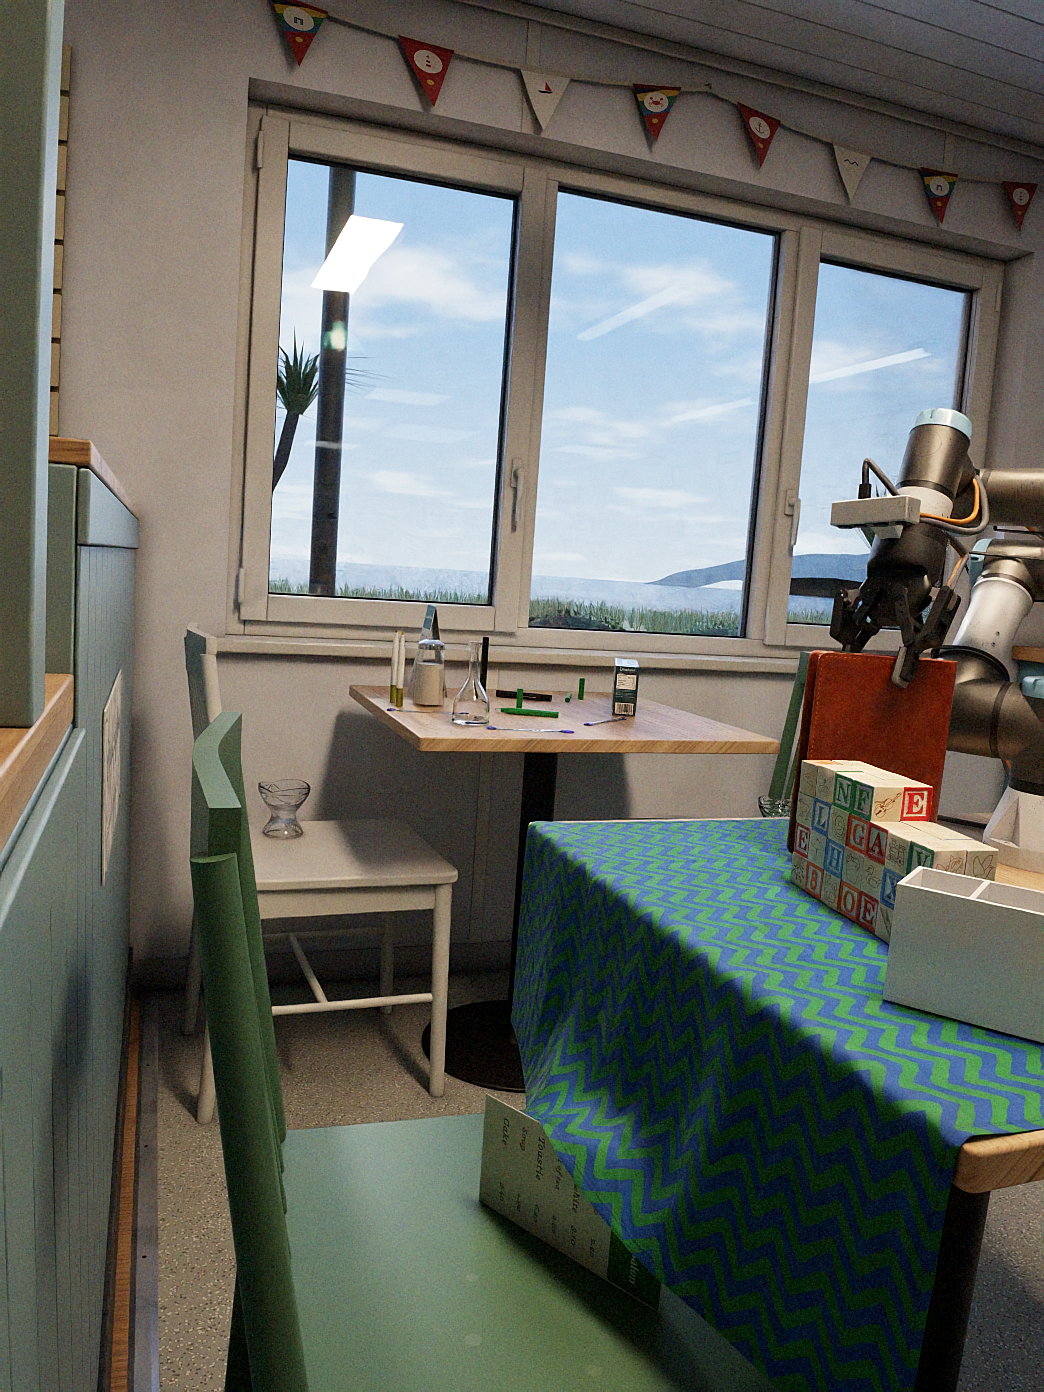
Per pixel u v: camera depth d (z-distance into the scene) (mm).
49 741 629
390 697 2097
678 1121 785
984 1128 538
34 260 514
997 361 3024
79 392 2144
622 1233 771
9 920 398
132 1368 1248
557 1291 806
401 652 2028
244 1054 587
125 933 2045
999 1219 1685
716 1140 723
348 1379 700
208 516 2267
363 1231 864
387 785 2490
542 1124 858
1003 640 1221
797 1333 635
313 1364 711
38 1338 547
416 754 2503
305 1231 858
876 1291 578
